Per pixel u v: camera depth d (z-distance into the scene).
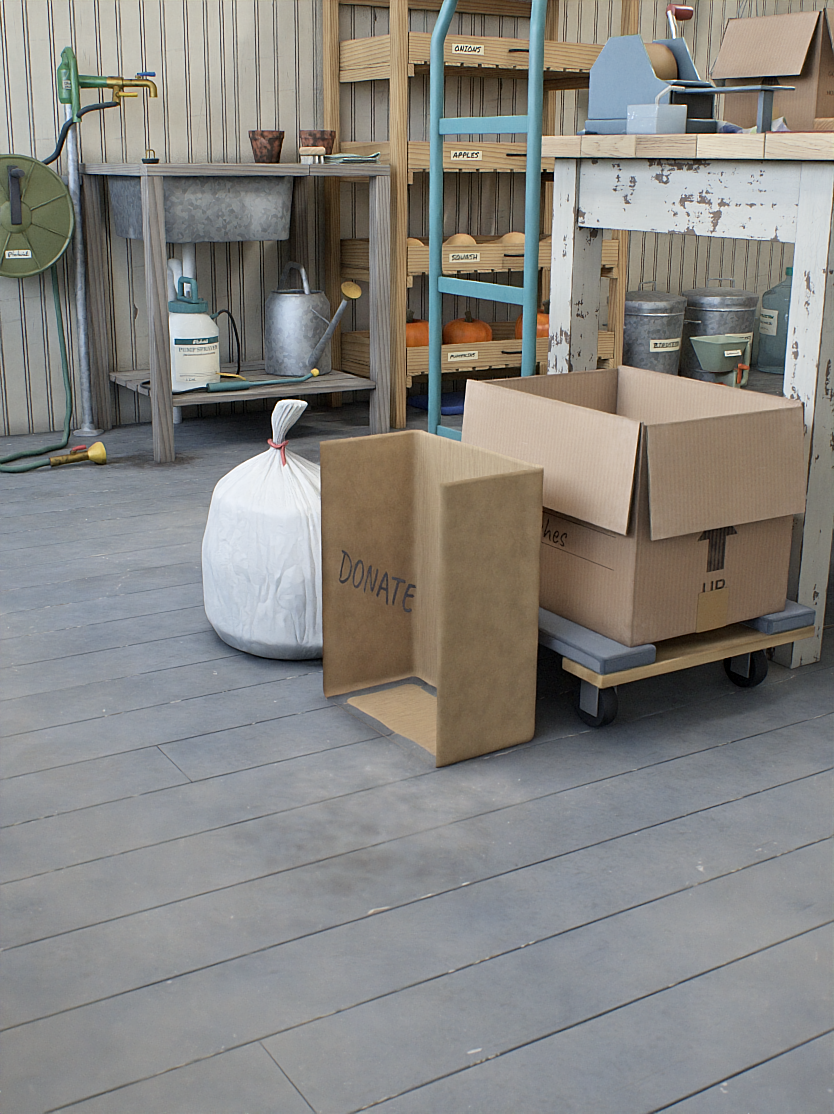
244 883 1.530
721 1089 1.194
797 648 2.183
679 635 1.917
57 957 1.384
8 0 3.662
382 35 4.268
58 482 3.399
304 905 1.486
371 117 4.322
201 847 1.609
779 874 1.557
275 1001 1.315
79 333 3.903
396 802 1.726
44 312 3.929
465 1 4.351
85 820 1.671
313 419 4.238
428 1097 1.182
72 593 2.538
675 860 1.588
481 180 4.595
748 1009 1.308
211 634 2.327
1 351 3.892
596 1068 1.221
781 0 5.087
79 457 3.559
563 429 1.911
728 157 2.089
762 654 2.078
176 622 2.385
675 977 1.359
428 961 1.384
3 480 3.415
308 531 2.108
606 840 1.635
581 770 1.821
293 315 3.931
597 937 1.429
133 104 3.912
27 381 3.953
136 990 1.330
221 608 2.210
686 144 2.163
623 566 1.854
